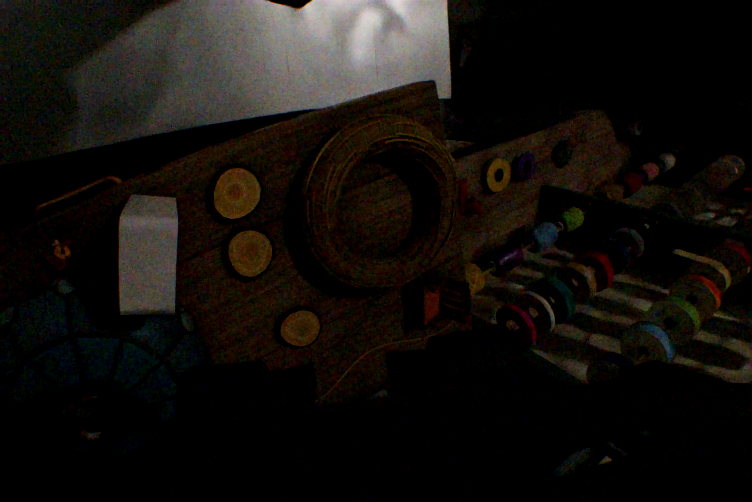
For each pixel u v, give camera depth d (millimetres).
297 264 446
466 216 1061
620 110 1278
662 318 623
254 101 426
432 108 463
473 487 50
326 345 505
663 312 617
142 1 333
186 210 365
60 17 306
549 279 740
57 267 306
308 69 443
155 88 369
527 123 1222
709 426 54
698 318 579
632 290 892
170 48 362
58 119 332
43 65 312
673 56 1543
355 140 392
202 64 384
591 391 51
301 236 437
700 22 1402
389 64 491
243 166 371
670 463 54
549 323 701
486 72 1524
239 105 420
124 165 1014
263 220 408
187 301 395
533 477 67
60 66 319
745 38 1308
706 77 1468
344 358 527
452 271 572
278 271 437
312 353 498
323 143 412
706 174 985
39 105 321
